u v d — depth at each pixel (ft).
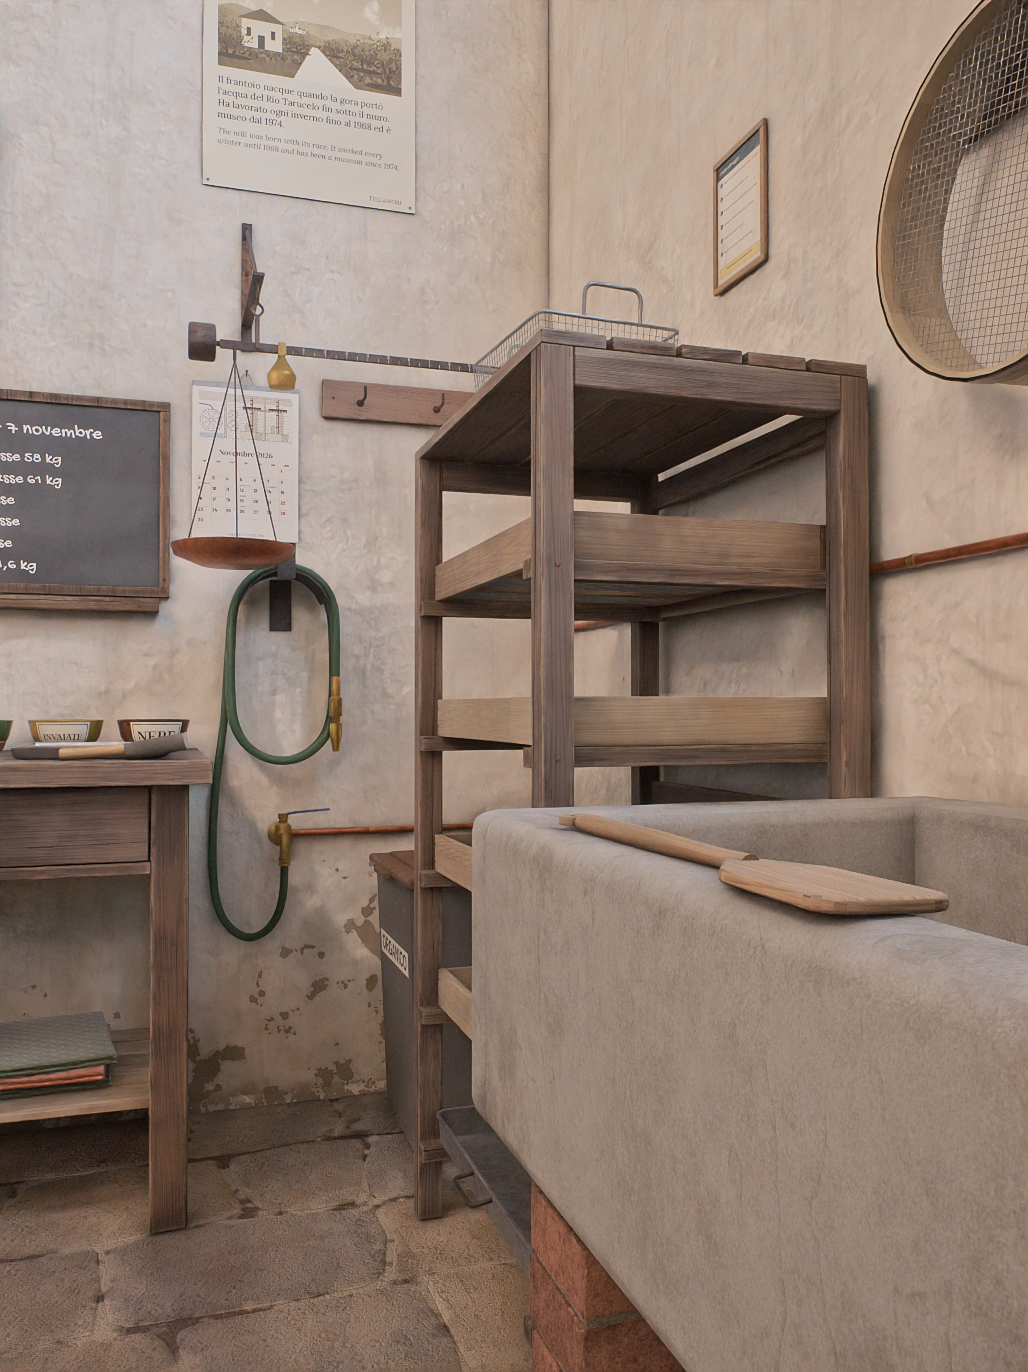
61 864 6.158
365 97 8.728
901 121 4.842
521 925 3.352
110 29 8.162
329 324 8.623
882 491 4.959
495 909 3.610
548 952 3.121
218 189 8.380
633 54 7.604
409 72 8.844
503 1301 5.544
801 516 5.579
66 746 6.351
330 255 8.637
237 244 8.415
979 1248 1.484
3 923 7.817
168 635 8.203
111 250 8.132
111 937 8.037
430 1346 5.157
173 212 8.275
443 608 6.414
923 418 4.696
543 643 4.416
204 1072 8.221
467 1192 6.797
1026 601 4.133
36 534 7.899
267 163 8.478
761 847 4.037
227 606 8.339
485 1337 5.229
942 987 1.577
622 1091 2.621
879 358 4.984
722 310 6.378
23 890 7.862
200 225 8.333
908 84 4.798
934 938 1.721
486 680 8.963
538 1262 3.913
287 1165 7.199
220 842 8.287
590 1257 3.484
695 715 4.795
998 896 3.821
